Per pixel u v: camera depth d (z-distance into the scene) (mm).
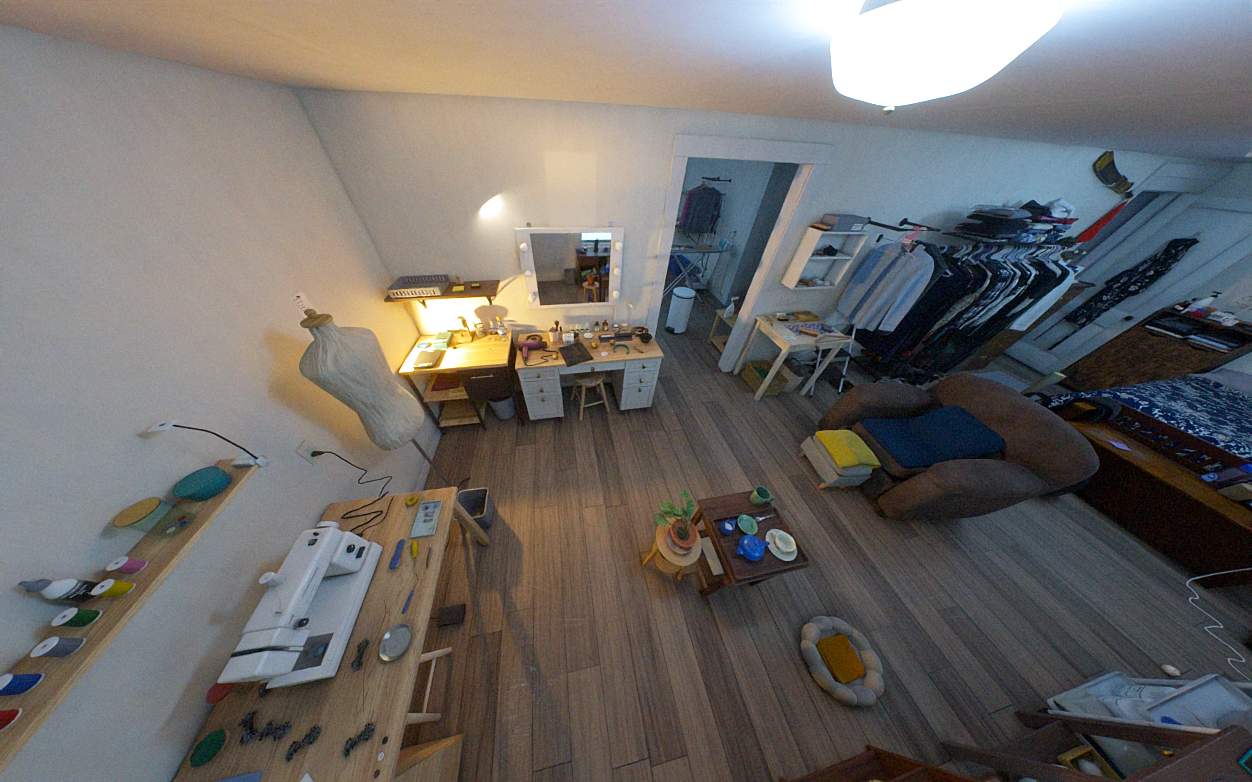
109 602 601
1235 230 2386
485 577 1676
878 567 1775
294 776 708
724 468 2308
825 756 1198
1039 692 1356
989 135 1859
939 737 1243
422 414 1494
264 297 1073
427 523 1209
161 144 806
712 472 2277
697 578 1709
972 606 1625
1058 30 437
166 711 709
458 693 1310
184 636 759
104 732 613
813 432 2632
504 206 1767
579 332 2437
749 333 2942
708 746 1213
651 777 1147
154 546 688
